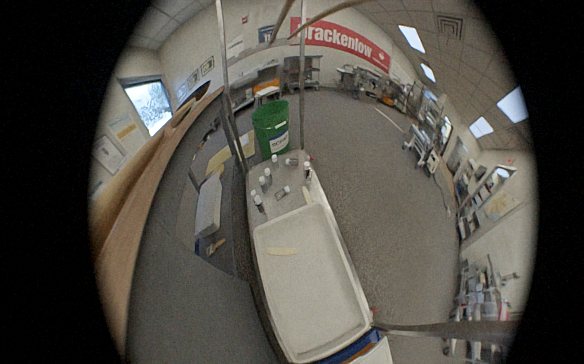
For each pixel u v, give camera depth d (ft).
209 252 1.561
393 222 2.838
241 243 2.454
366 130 4.851
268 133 2.670
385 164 3.865
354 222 2.818
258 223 2.068
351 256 2.470
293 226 2.039
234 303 1.098
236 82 3.716
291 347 1.091
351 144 4.153
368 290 2.121
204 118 0.898
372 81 6.117
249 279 2.123
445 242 2.318
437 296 1.339
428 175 4.266
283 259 1.795
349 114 5.490
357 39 4.092
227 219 1.964
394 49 3.551
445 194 3.969
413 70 4.932
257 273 1.688
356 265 2.382
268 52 4.129
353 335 1.122
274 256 1.804
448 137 4.863
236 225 2.635
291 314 1.426
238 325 0.898
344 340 1.115
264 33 2.381
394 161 4.054
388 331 0.806
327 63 6.579
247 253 2.371
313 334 1.288
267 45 0.810
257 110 2.745
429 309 1.277
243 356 0.542
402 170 3.881
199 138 0.859
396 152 4.419
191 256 0.529
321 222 2.090
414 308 1.595
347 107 6.009
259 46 0.747
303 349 1.145
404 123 7.528
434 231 2.655
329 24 2.884
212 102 1.056
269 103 2.902
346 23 2.588
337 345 1.063
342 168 3.553
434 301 1.316
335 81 7.956
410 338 1.082
